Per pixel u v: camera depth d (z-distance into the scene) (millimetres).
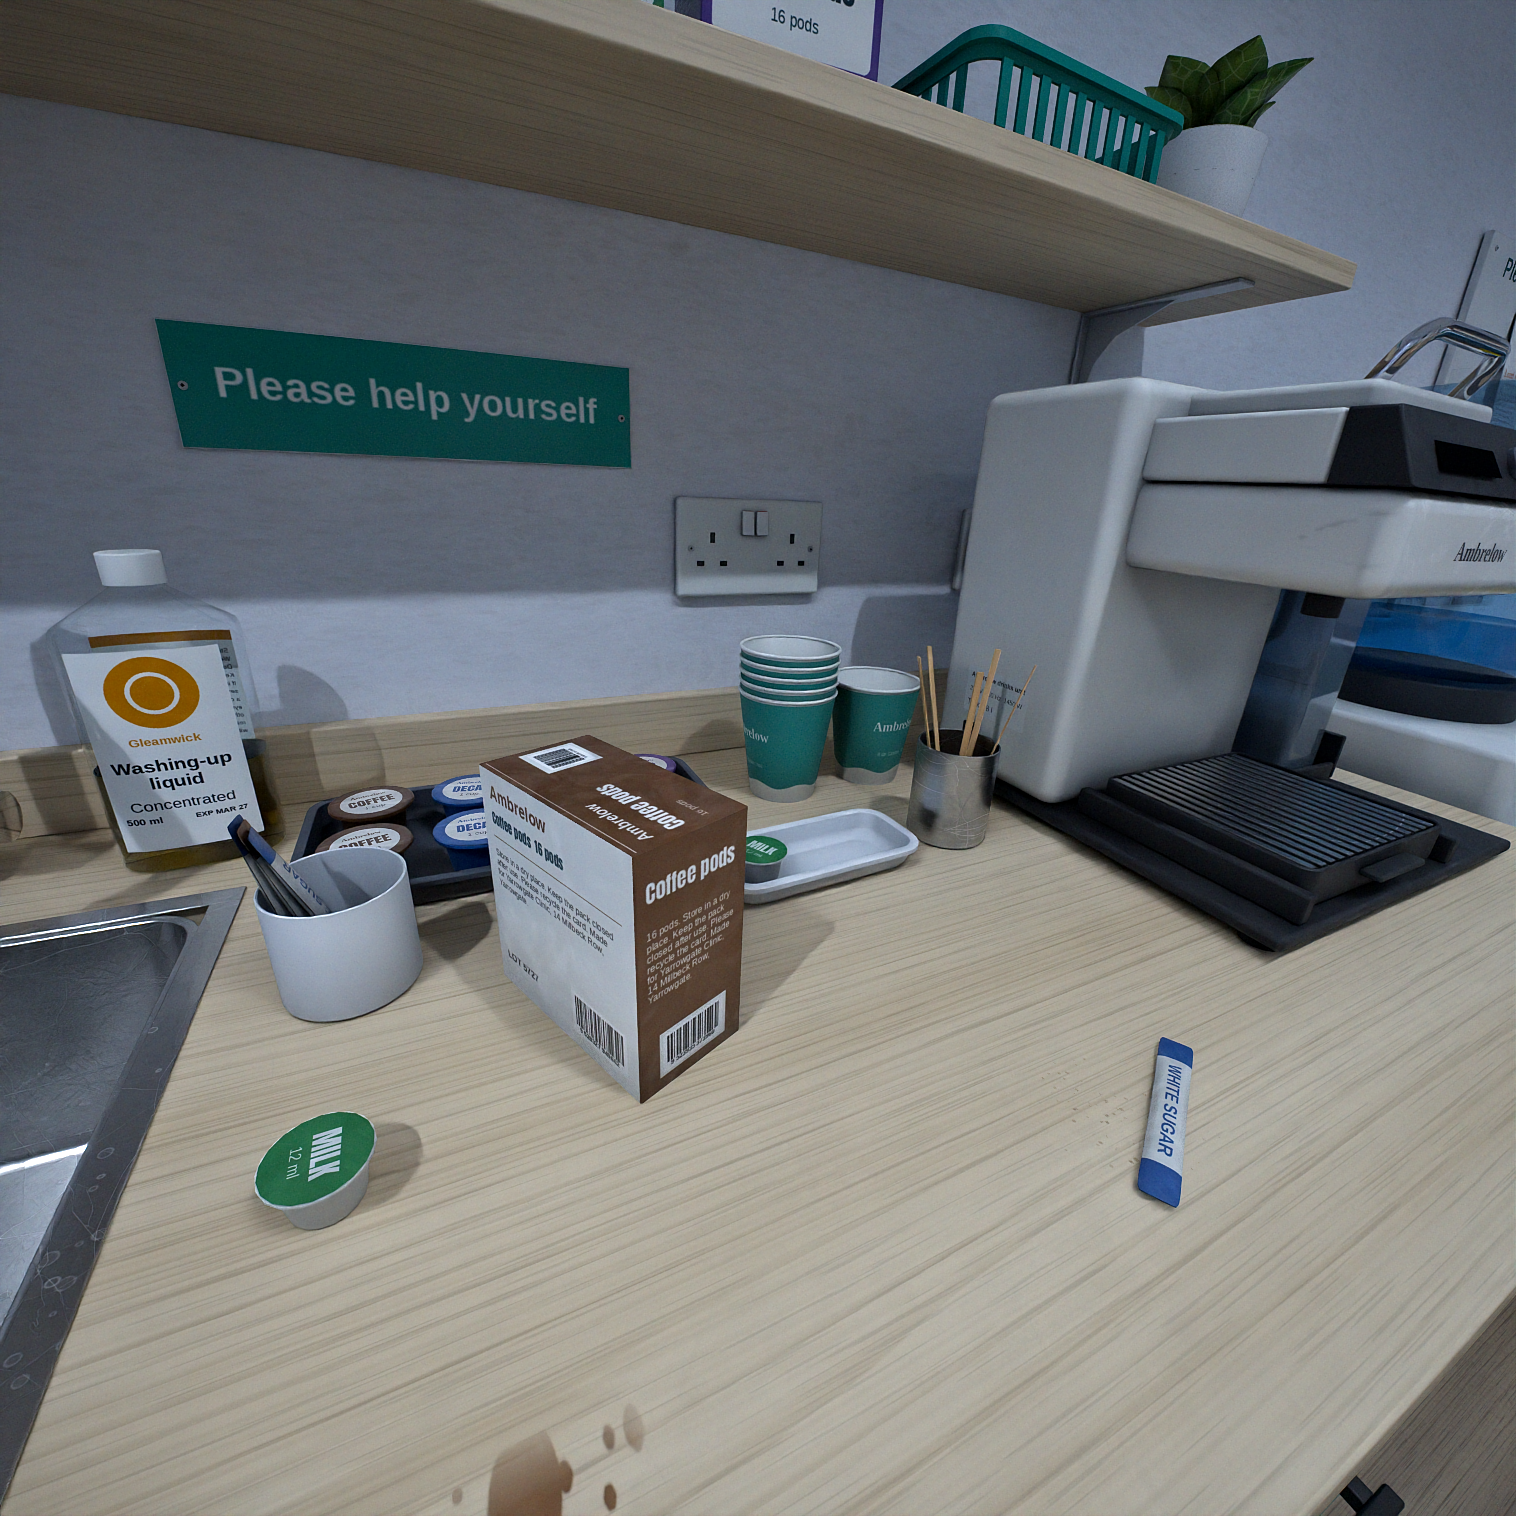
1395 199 829
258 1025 309
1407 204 842
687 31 306
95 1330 194
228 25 289
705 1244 229
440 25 287
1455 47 784
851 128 359
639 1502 168
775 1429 183
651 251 505
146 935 377
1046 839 519
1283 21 669
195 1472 167
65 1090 382
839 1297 215
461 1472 171
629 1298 212
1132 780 513
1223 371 803
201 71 324
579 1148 260
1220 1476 176
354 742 518
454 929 383
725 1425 183
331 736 509
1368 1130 281
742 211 476
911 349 622
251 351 424
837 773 617
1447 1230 241
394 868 348
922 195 436
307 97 346
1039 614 507
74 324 389
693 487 581
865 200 448
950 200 441
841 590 681
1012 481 515
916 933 400
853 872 442
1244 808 473
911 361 626
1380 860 430
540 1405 185
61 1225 220
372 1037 306
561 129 373
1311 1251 233
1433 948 405
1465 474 341
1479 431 353
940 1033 326
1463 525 351
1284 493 369
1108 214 447
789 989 350
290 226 415
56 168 364
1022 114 415
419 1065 293
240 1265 214
